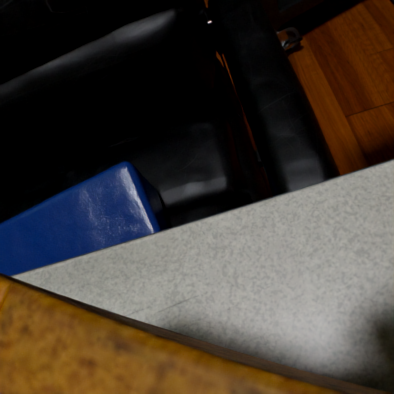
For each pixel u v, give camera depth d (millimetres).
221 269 268
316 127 357
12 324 85
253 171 625
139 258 289
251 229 274
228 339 247
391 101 1101
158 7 491
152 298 274
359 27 1247
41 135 596
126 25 500
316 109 1161
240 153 637
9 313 87
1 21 455
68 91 545
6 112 553
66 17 468
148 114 598
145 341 76
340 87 1169
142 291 278
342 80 1178
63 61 523
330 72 1203
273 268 259
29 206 642
